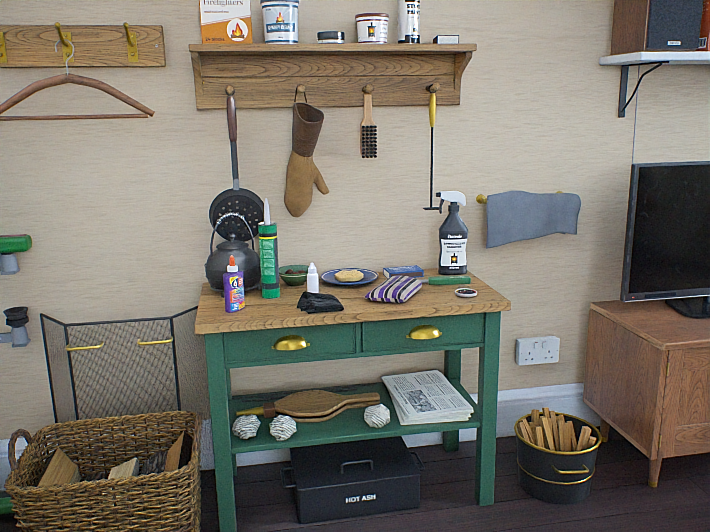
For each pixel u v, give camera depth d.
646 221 1.978
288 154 1.960
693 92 2.153
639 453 2.188
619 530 1.800
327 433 1.812
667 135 2.173
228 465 1.737
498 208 2.056
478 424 1.863
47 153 1.837
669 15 1.840
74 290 1.940
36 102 1.801
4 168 1.826
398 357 2.186
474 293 1.792
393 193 2.048
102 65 1.787
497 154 2.080
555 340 2.241
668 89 2.134
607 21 2.042
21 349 1.953
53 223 1.885
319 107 1.944
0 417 1.990
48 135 1.826
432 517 1.869
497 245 2.093
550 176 2.131
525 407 2.299
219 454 1.724
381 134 1.997
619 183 2.183
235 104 1.880
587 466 1.898
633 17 1.904
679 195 1.978
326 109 1.949
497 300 1.763
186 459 1.701
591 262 2.234
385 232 2.074
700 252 2.039
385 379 2.086
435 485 2.025
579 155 2.132
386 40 1.836
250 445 1.755
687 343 1.824
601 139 2.133
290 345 1.668
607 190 2.181
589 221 2.196
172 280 1.987
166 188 1.919
